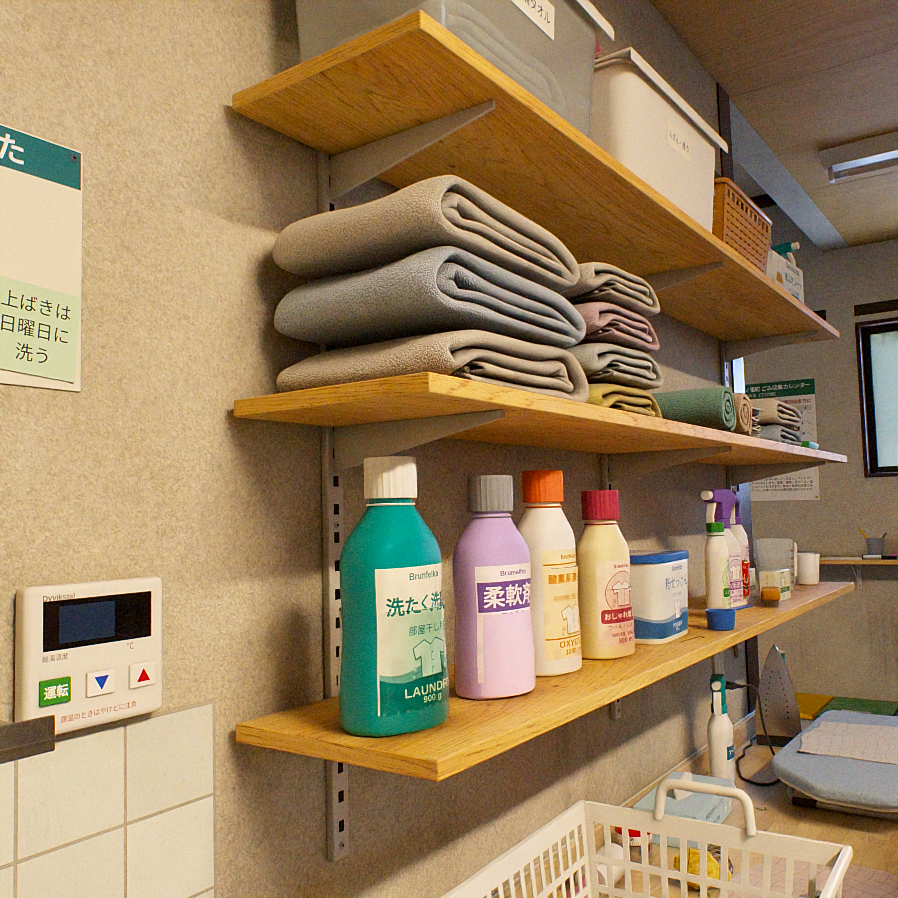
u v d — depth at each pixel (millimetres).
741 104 2461
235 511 868
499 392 806
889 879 1319
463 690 916
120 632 730
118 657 728
